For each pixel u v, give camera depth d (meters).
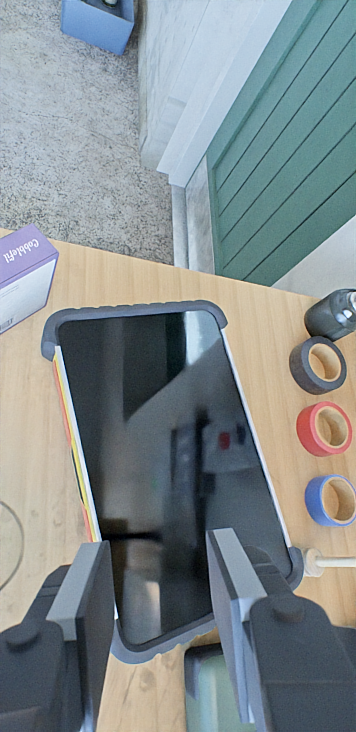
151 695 0.254
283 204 0.940
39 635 0.064
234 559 0.087
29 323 0.297
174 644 0.233
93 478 0.248
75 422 0.253
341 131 0.786
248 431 0.300
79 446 0.250
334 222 0.780
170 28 1.290
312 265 0.555
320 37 0.874
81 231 1.287
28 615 0.079
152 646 0.228
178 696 0.260
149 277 0.352
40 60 1.439
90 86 1.495
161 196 1.465
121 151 1.456
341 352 0.417
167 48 1.299
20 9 1.476
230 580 0.078
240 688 0.071
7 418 0.271
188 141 1.351
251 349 0.371
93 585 0.081
